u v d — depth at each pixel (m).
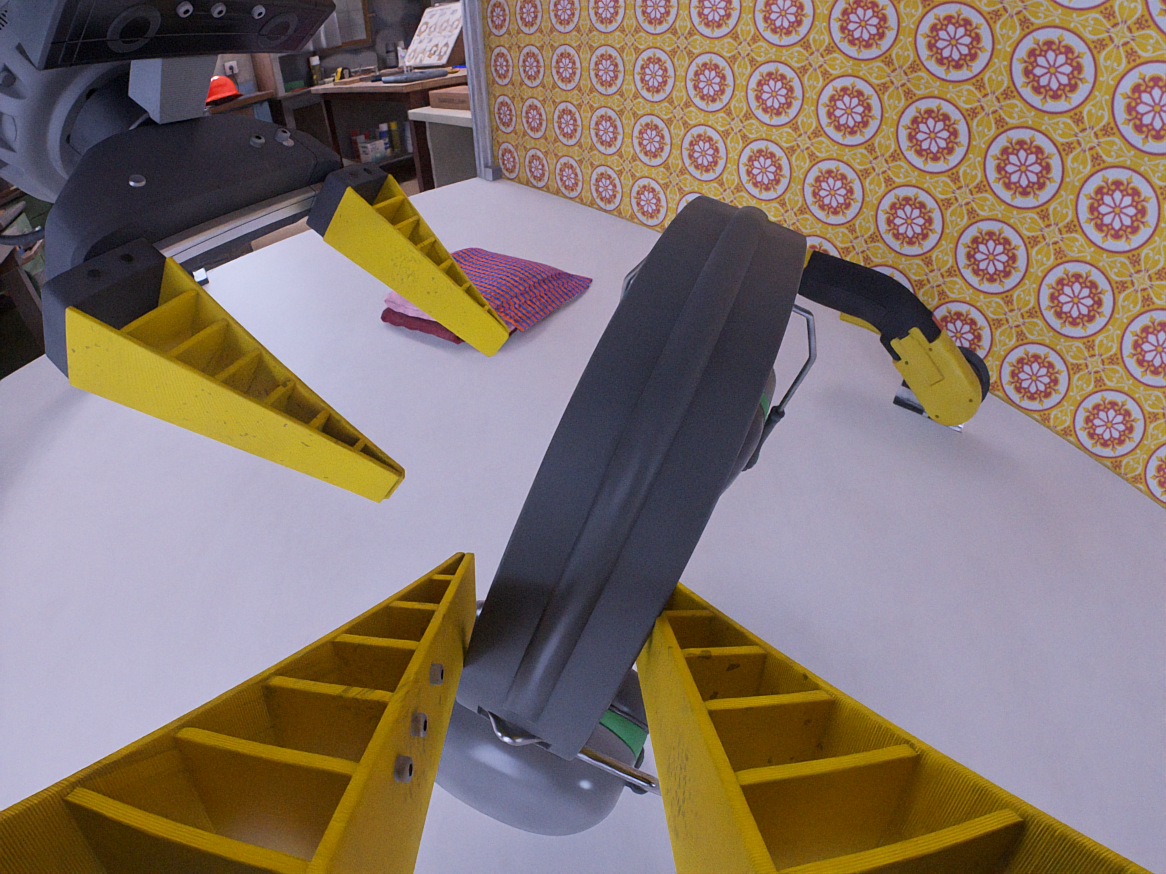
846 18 0.398
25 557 0.328
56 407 0.497
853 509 0.374
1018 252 0.391
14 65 0.093
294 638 0.302
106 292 0.102
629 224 0.796
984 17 0.300
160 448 0.436
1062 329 0.385
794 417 0.453
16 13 0.066
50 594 0.305
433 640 0.074
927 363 0.393
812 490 0.389
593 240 0.747
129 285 0.110
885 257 0.514
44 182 0.131
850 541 0.352
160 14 0.096
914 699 0.262
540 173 0.917
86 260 0.105
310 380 0.508
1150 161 0.252
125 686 0.261
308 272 0.713
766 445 0.427
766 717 0.060
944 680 0.268
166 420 0.123
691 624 0.087
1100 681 0.244
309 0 0.145
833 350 0.533
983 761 0.226
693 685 0.064
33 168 0.121
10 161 0.113
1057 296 0.377
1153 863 0.150
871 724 0.054
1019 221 0.376
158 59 0.115
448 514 0.380
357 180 0.206
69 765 0.212
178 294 0.125
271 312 0.626
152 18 0.094
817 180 0.531
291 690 0.057
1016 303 0.416
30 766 0.204
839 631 0.302
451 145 1.444
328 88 1.692
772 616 0.313
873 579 0.328
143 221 0.118
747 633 0.079
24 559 0.327
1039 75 0.292
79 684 0.255
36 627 0.281
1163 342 0.303
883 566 0.335
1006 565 0.325
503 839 0.221
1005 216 0.385
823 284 0.411
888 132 0.437
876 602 0.314
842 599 0.318
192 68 0.130
